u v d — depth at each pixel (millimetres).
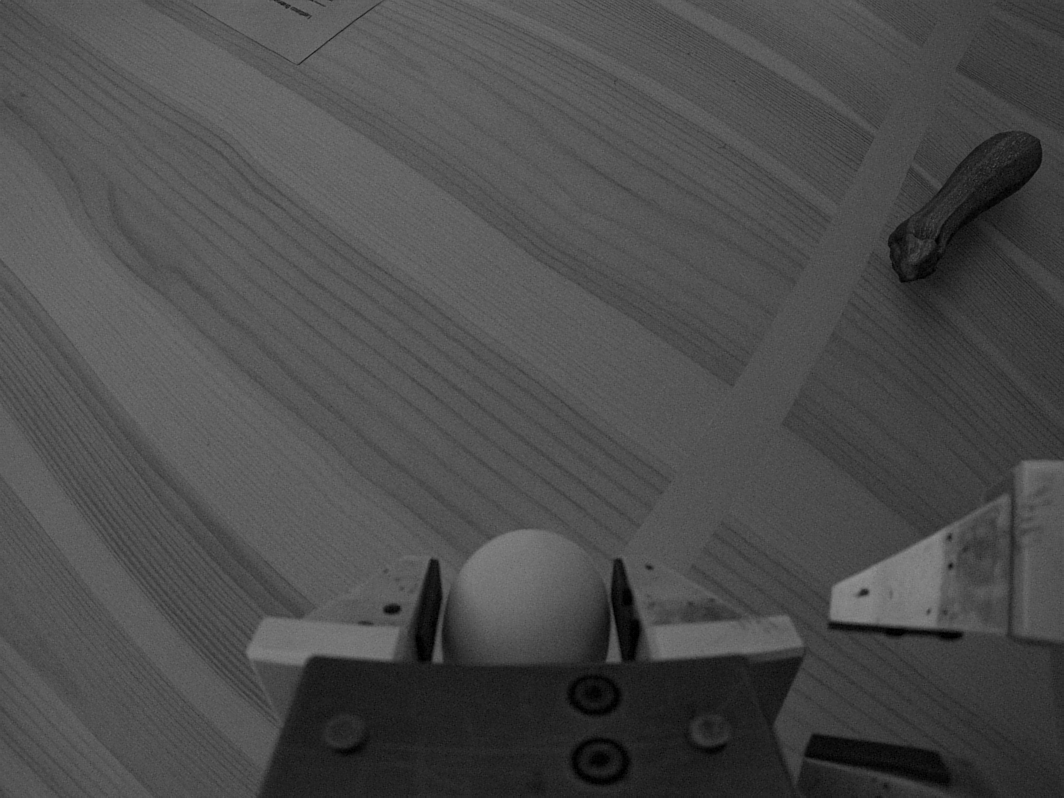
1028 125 306
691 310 269
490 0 312
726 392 262
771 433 258
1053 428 261
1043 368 268
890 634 88
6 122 295
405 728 72
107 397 257
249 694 229
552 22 308
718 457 255
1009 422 261
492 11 310
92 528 243
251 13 312
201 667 231
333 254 273
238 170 284
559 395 260
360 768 65
